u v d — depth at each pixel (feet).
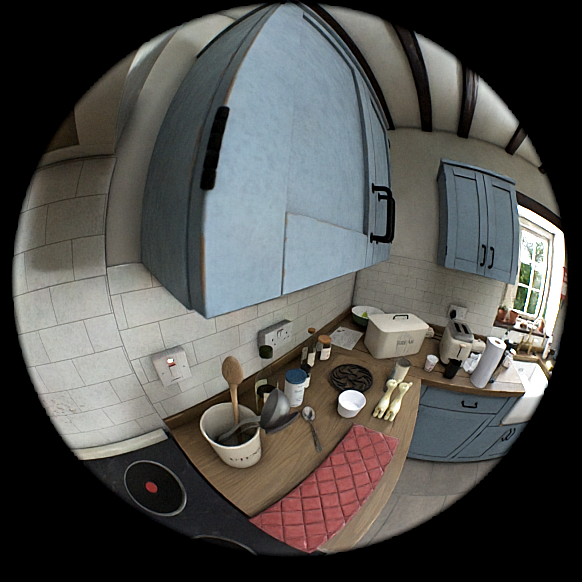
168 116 0.526
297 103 0.354
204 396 1.412
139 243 0.863
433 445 1.606
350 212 0.772
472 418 1.154
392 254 3.837
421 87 1.057
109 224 0.650
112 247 0.703
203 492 0.482
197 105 0.250
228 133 0.220
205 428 0.872
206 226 0.245
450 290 2.967
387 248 1.793
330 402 1.749
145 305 0.940
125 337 0.810
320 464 0.933
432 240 3.145
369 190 0.916
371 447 0.997
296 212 0.458
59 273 0.355
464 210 1.886
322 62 0.370
